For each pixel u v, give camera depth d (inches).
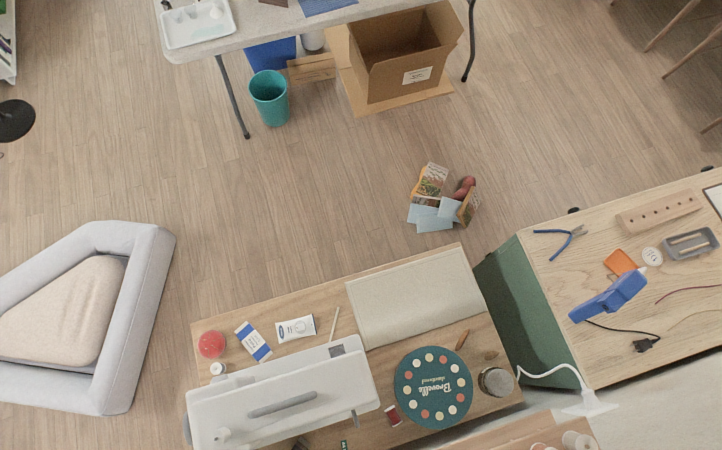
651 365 38.04
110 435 67.73
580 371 38.50
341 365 34.21
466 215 78.24
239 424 32.69
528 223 80.23
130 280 67.72
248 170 84.56
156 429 68.02
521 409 43.24
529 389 52.51
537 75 92.44
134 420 68.51
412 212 79.62
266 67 90.95
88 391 61.74
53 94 91.47
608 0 100.19
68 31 97.76
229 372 43.96
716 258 41.55
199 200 82.32
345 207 81.62
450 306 45.62
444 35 81.65
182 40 59.52
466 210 77.80
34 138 87.55
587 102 89.89
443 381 41.05
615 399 35.40
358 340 41.85
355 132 87.50
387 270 47.59
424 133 87.33
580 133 87.18
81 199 82.55
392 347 44.77
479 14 98.75
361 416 42.41
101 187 83.44
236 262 77.89
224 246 78.98
